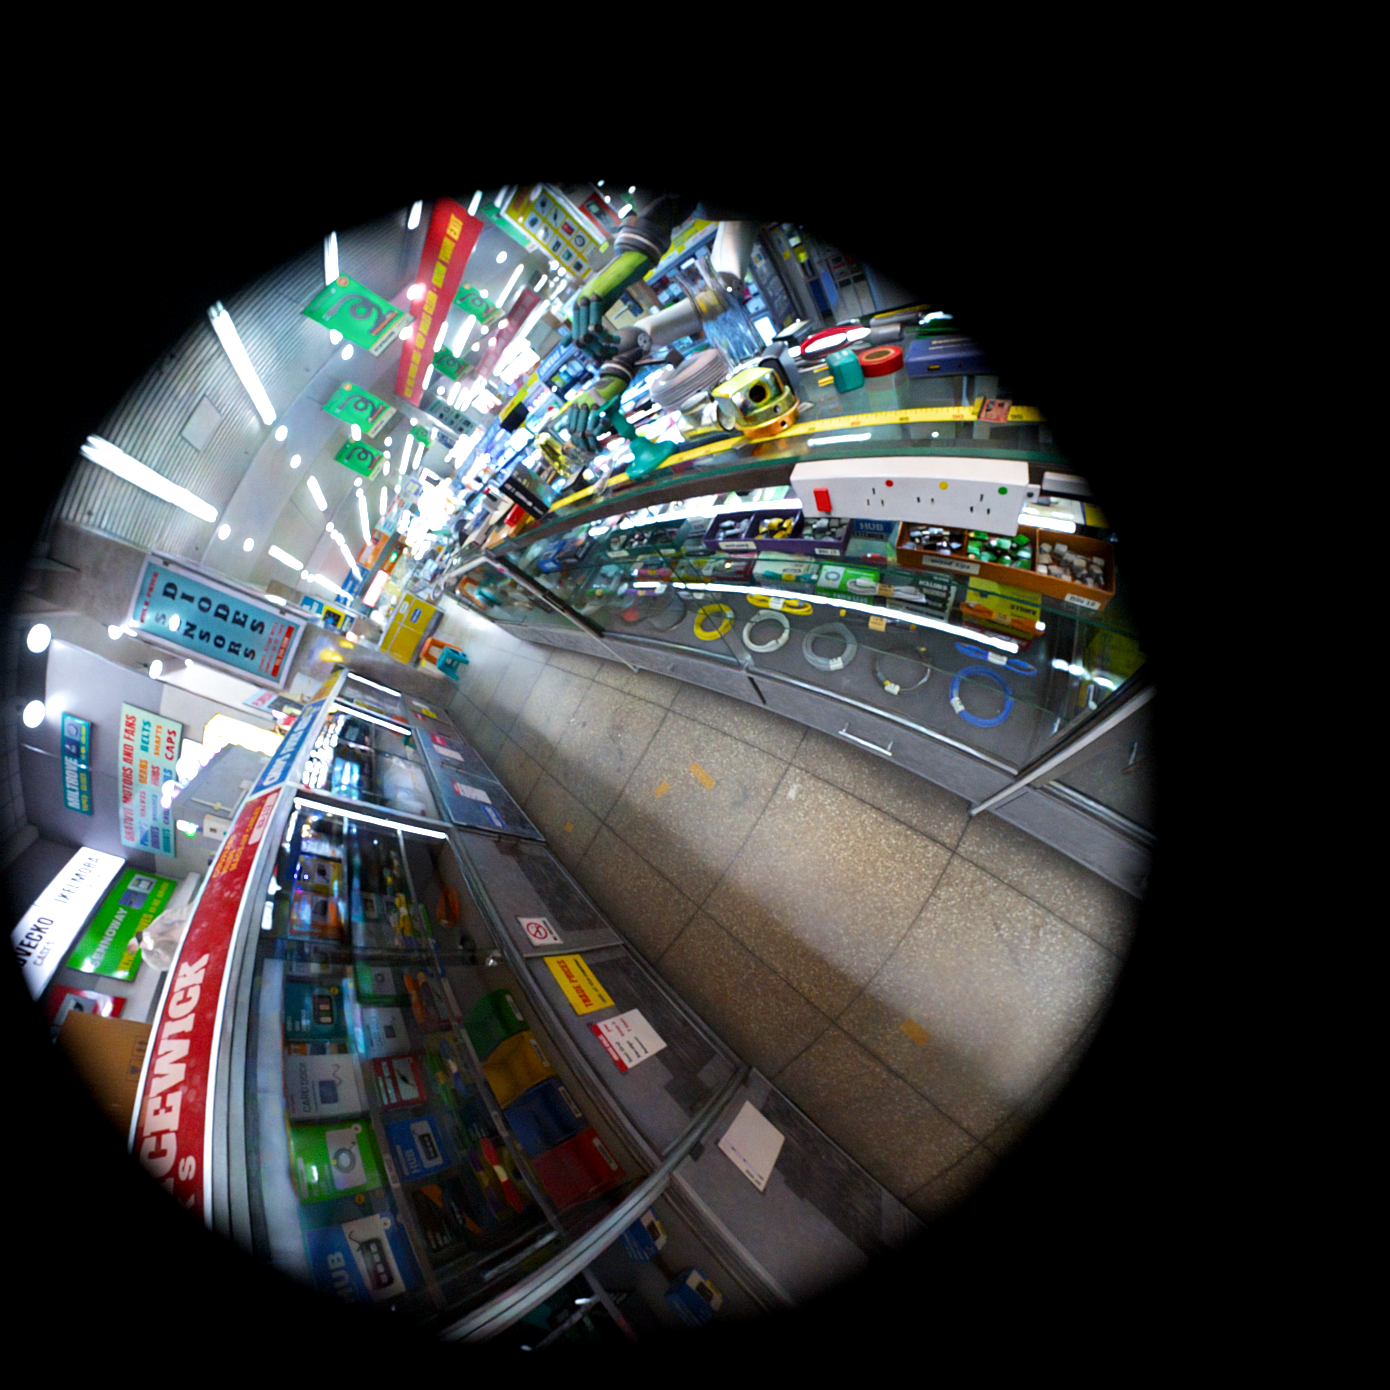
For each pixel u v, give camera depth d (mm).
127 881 3369
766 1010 772
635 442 363
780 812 962
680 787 1273
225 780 841
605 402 309
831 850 807
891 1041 484
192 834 674
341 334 1419
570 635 1632
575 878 1524
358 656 2872
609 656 1647
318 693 1985
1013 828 420
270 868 557
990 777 375
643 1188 299
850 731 725
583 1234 209
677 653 1050
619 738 1588
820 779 890
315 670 2667
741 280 194
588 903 1297
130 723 3142
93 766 2745
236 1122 153
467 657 3741
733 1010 843
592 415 350
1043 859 338
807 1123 475
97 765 2810
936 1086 340
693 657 998
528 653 2567
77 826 2615
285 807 758
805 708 805
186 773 741
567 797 1731
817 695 687
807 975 732
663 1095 542
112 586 1051
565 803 1729
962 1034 356
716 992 908
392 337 1706
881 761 754
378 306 1361
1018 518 82
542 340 1796
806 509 240
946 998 427
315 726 1329
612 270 128
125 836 3490
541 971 817
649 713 1497
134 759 3367
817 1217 220
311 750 1124
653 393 391
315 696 1916
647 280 886
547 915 1074
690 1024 836
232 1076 197
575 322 193
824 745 904
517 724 2334
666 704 1439
